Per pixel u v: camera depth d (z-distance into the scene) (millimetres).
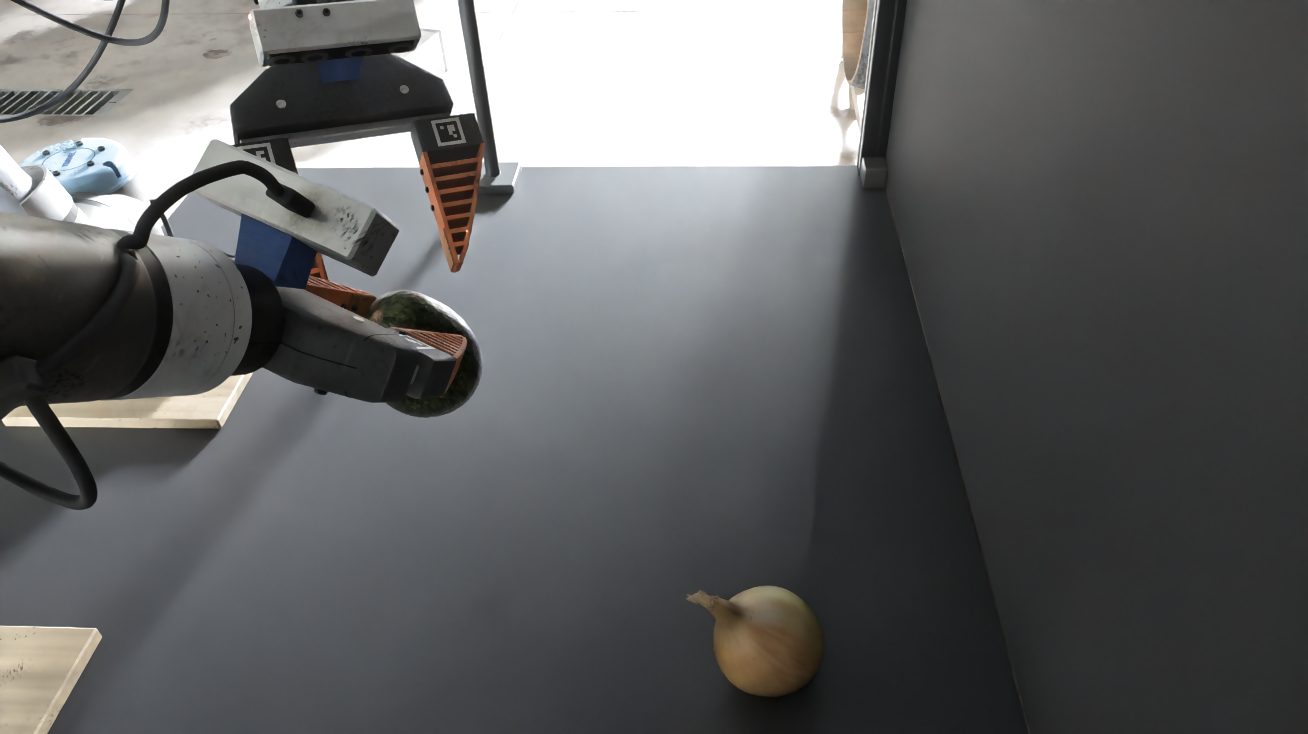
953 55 831
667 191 1162
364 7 544
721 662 627
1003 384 680
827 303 979
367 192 1184
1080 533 536
